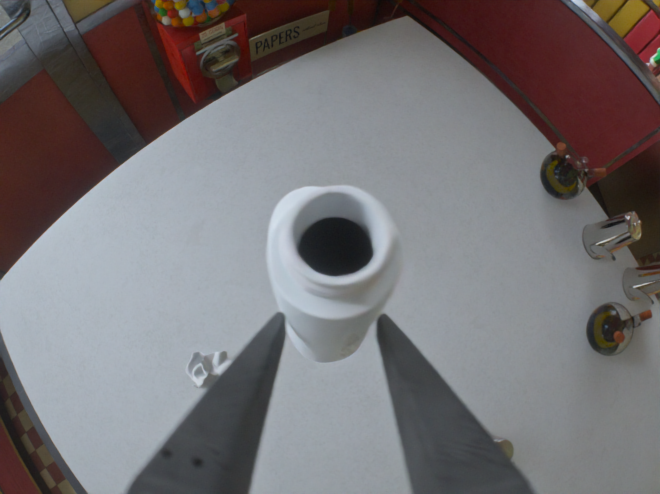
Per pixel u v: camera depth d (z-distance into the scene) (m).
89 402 0.410
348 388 0.488
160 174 0.547
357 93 0.657
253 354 0.101
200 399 0.074
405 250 0.567
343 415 0.474
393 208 0.587
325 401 0.478
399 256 0.087
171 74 0.822
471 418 0.069
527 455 0.482
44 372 0.405
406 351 0.107
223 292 0.505
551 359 0.545
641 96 0.561
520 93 0.911
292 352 0.494
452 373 0.515
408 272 0.556
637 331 0.595
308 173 0.585
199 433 0.061
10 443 0.768
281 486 0.425
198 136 0.579
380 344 0.130
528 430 0.498
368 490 0.439
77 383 0.415
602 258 0.634
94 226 0.500
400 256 0.087
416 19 1.035
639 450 0.501
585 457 0.488
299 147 0.599
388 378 0.108
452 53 0.752
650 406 0.540
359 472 0.448
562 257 0.614
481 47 0.912
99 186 0.522
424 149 0.636
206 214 0.538
